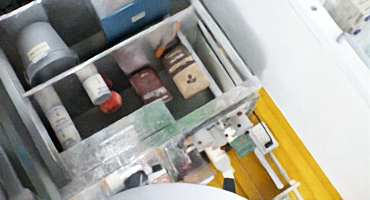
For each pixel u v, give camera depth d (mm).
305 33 1474
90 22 2063
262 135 2052
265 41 1744
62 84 1697
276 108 2170
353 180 1677
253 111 2004
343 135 1581
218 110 1627
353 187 1703
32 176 1900
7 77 1634
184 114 2109
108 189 1685
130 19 1968
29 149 2011
